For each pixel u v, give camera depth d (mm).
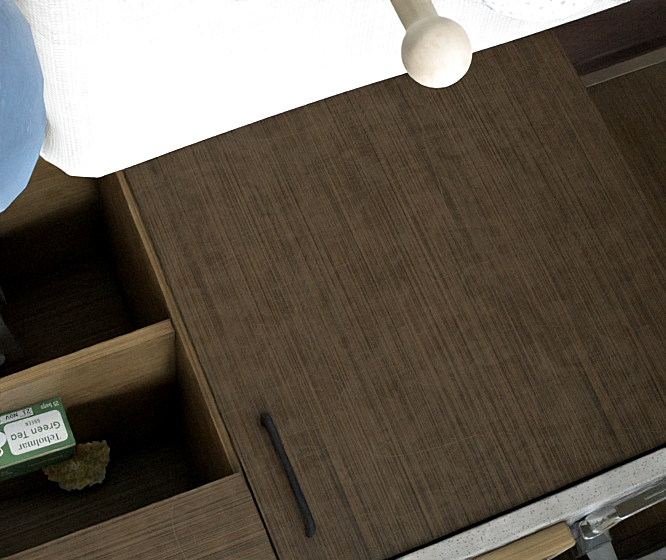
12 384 1558
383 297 1567
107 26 371
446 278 1578
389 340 1546
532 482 1484
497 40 475
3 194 69
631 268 1588
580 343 1549
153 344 1603
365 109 1664
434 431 1505
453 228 1603
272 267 1579
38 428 1629
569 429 1508
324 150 1641
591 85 2369
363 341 1545
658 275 1585
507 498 1476
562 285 1577
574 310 1565
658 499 1531
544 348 1546
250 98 446
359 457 1492
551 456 1496
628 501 1531
